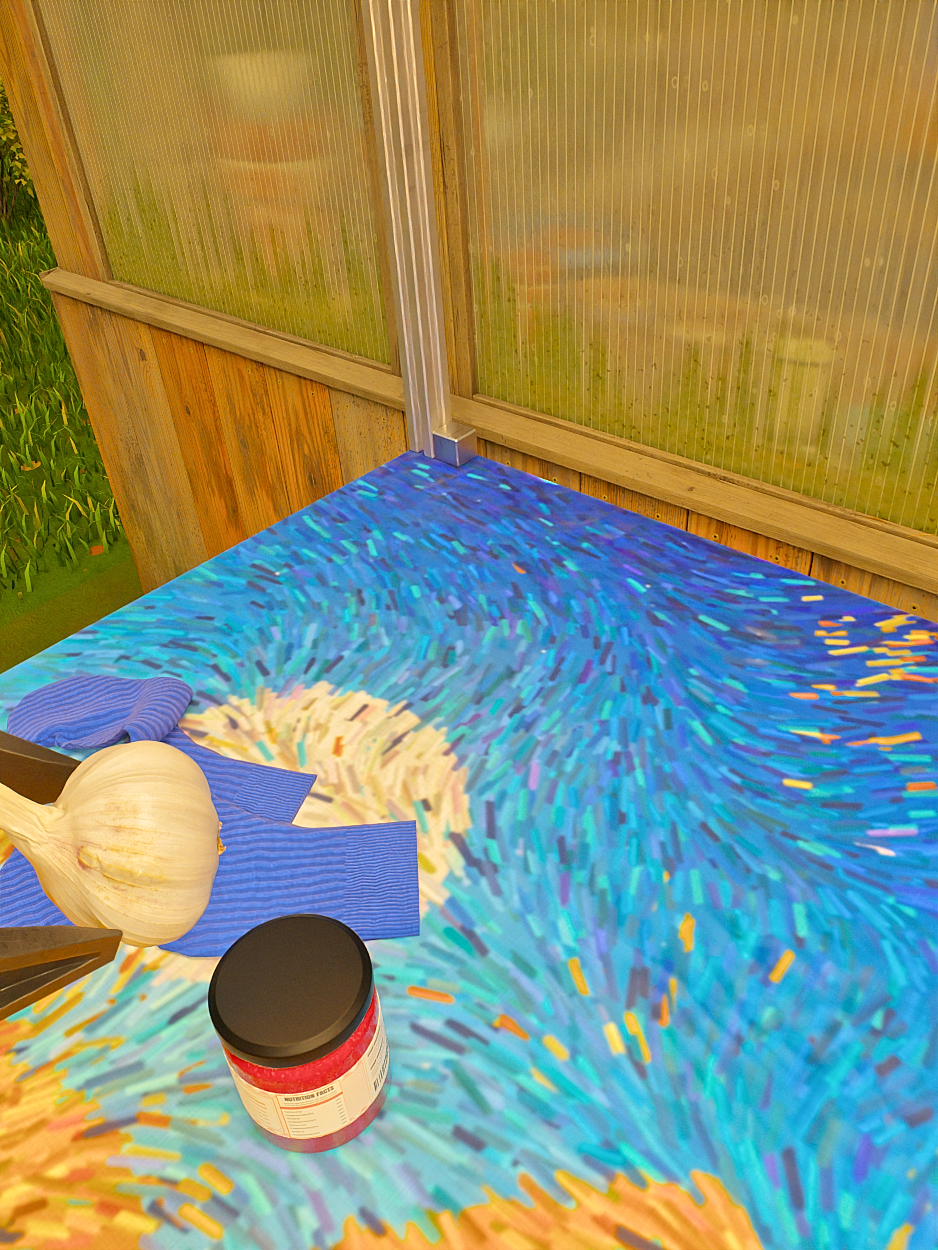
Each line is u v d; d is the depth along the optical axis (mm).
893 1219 396
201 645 715
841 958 489
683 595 729
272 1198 416
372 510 849
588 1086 446
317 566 787
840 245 822
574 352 1058
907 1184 406
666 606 720
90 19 1315
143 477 1800
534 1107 440
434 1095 446
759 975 484
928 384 830
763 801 570
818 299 857
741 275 892
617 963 494
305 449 1420
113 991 498
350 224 1184
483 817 573
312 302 1300
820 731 612
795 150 809
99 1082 460
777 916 510
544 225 1004
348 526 831
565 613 720
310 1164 426
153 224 1449
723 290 910
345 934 421
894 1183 407
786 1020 465
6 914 533
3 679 698
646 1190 410
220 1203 416
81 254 1602
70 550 2401
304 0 1065
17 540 2428
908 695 632
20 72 1461
